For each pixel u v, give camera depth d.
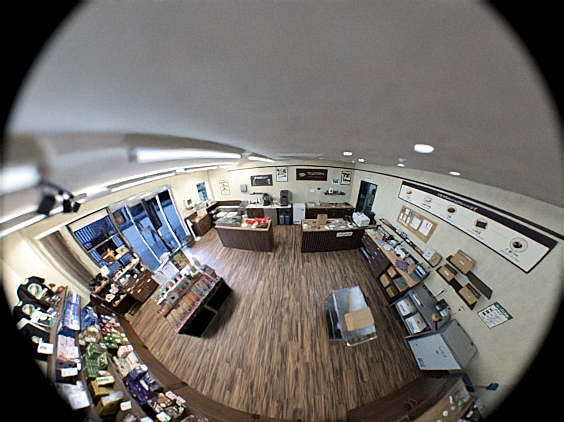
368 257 2.240
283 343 0.888
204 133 0.388
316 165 3.828
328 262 2.533
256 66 0.097
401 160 0.776
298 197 4.454
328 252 2.878
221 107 0.223
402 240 1.502
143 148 0.170
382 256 1.650
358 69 0.077
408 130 0.214
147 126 0.121
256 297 1.717
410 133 0.226
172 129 0.222
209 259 2.557
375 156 1.118
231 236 2.868
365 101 0.174
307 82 0.152
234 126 0.410
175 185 2.494
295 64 0.097
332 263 2.481
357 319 0.643
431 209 0.845
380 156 1.020
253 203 4.357
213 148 0.647
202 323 0.849
